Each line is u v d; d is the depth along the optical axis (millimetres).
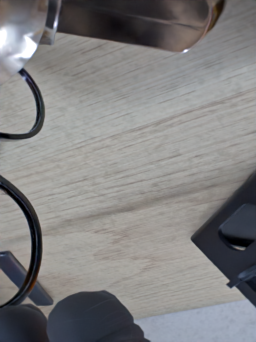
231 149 239
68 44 188
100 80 203
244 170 253
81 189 267
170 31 89
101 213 286
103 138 233
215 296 385
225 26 182
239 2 174
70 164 249
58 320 74
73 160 246
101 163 248
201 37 90
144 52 191
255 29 183
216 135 231
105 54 192
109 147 238
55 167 251
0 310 88
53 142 235
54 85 205
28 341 83
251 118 222
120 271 349
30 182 261
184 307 403
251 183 249
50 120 223
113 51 191
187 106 216
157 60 195
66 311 75
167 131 229
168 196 272
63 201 276
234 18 179
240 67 198
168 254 328
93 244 317
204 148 239
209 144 236
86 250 323
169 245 318
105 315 74
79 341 72
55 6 78
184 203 278
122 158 245
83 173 255
